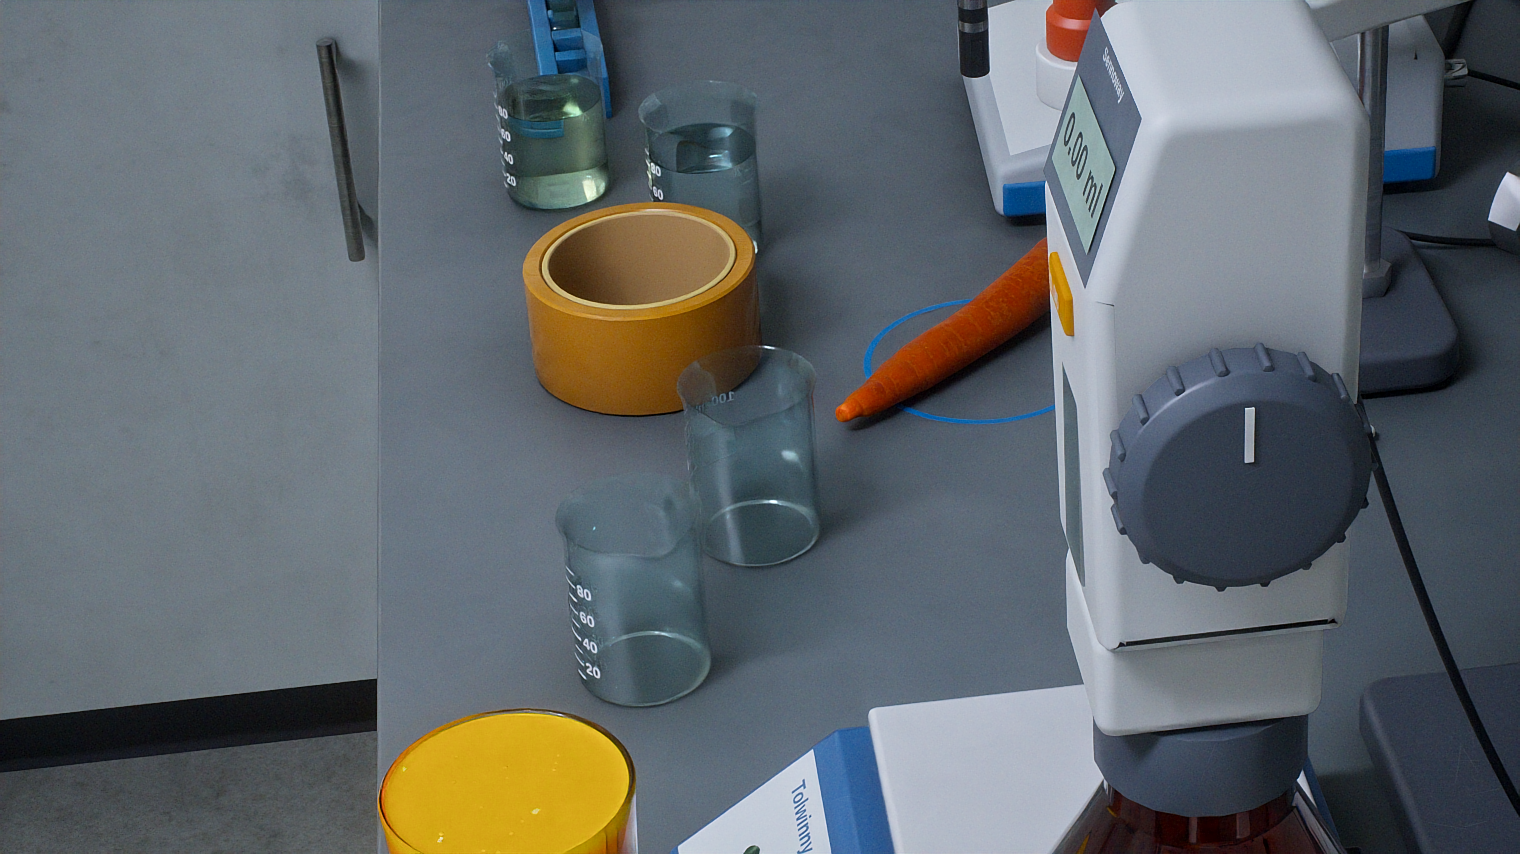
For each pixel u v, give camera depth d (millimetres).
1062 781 1062
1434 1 948
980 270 1481
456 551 1325
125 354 2425
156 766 2692
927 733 1087
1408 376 1365
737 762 1201
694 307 1378
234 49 2306
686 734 1217
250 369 2441
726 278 1394
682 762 1203
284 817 2627
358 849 2588
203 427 2464
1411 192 1514
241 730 2699
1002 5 1614
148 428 2460
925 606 1273
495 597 1297
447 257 1523
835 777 1095
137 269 2389
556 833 957
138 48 2298
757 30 1697
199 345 2427
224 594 2544
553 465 1372
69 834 2627
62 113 2319
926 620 1266
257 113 2333
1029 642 1250
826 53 1670
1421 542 1286
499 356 1447
